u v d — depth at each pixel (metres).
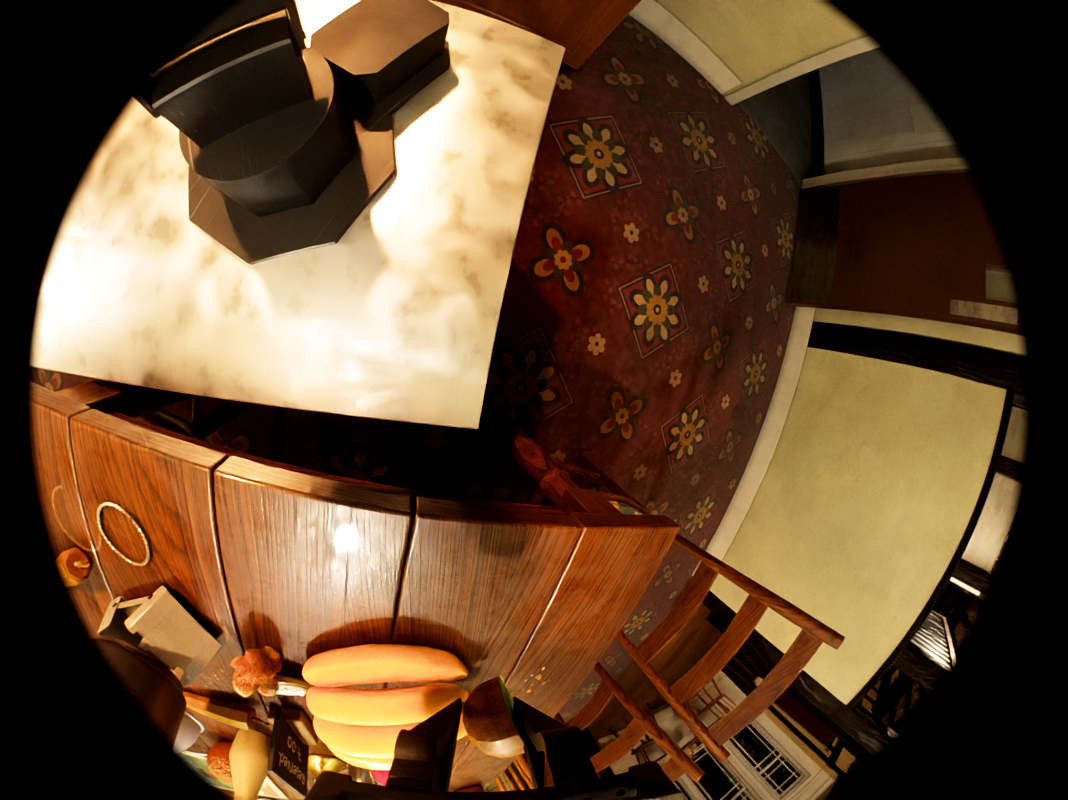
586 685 1.820
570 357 1.049
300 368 0.240
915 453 0.818
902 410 0.912
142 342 0.165
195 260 0.174
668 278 1.120
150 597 0.115
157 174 0.129
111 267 0.130
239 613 0.165
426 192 0.241
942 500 0.648
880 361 1.047
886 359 1.016
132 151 0.104
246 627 0.169
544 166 0.845
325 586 0.190
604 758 0.533
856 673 0.698
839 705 0.689
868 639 0.733
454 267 0.270
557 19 0.506
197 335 0.192
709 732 0.400
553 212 0.898
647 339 1.151
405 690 0.185
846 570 0.979
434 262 0.262
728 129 1.058
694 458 1.450
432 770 0.074
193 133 0.088
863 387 1.125
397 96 0.195
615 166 0.924
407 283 0.259
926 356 0.812
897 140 0.776
